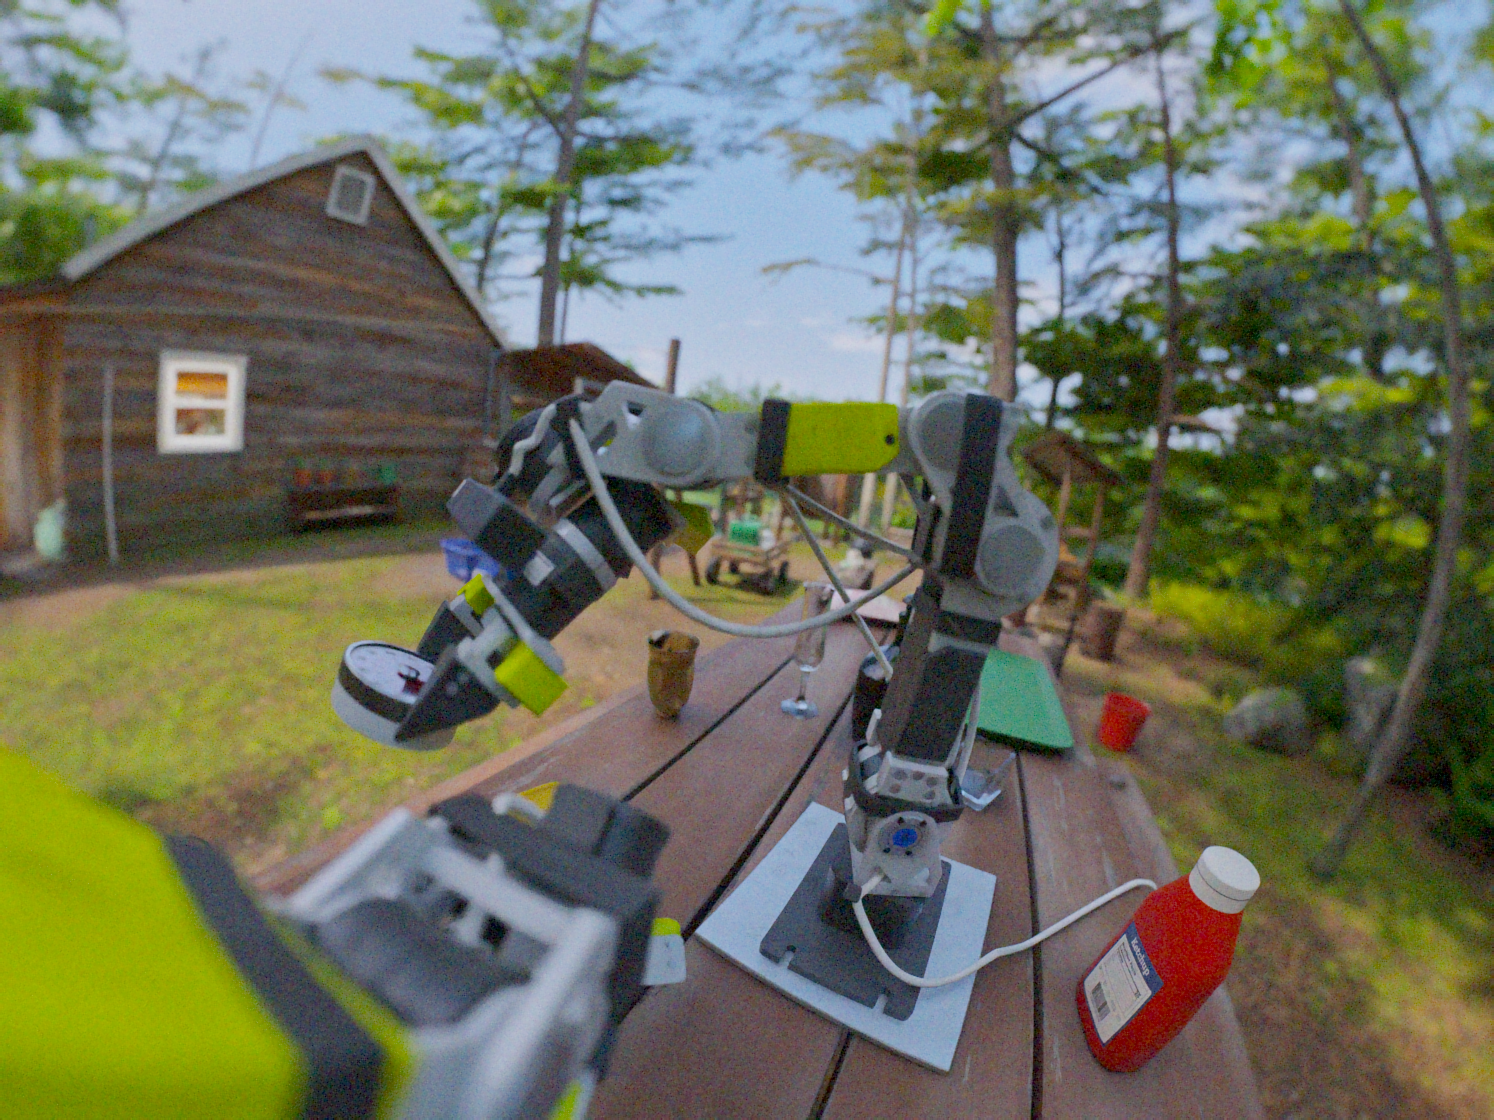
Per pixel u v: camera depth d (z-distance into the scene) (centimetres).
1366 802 67.9
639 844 16.5
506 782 45.0
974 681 25.2
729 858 39.7
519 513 19.9
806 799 49.6
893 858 27.5
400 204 429.7
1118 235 569.9
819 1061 20.7
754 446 24.7
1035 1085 17.3
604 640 272.2
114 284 172.1
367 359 465.6
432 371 559.3
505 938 12.1
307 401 407.6
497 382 670.1
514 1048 6.1
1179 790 146.4
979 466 21.9
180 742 96.9
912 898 28.0
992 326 665.6
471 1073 5.4
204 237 238.3
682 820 44.3
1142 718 172.9
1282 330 204.5
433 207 807.4
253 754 109.1
